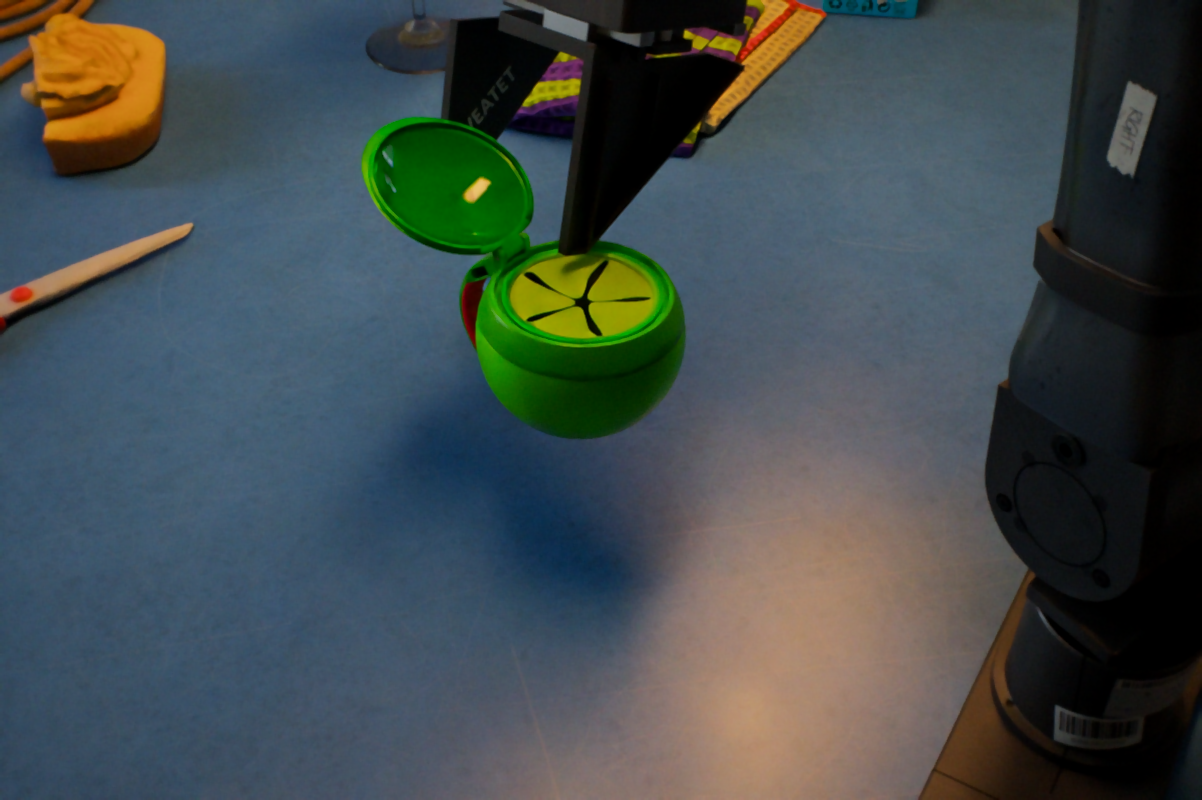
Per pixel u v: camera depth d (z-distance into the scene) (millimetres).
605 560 588
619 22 499
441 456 632
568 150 805
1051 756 504
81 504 611
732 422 647
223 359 679
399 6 927
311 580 581
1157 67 354
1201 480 440
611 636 560
